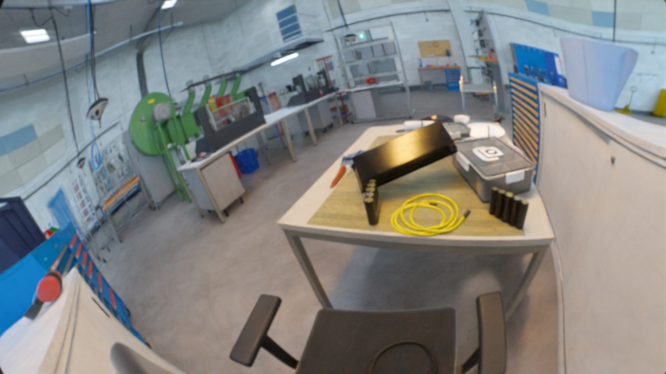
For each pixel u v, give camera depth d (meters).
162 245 2.339
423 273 1.274
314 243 1.807
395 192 0.810
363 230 0.678
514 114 1.917
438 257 1.343
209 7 6.609
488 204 0.602
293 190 2.747
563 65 3.448
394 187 0.841
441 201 0.691
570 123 0.646
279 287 1.465
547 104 0.961
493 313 0.344
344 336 0.609
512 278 0.958
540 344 0.461
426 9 5.614
